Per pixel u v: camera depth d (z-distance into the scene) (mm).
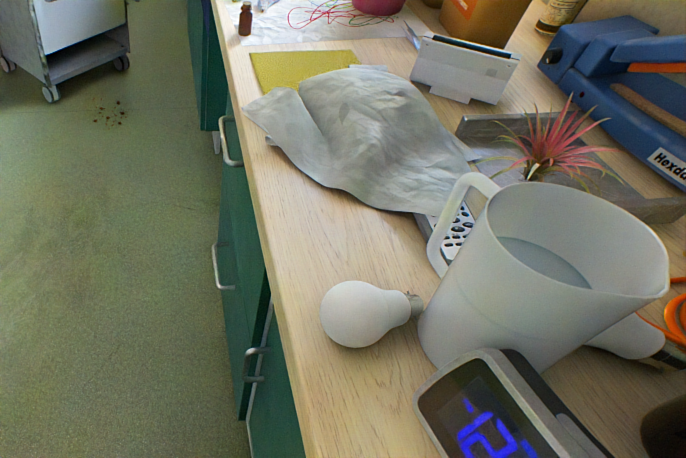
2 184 1821
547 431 320
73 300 1491
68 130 2036
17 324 1436
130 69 2347
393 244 552
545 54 751
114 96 2200
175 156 1937
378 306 430
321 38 856
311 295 506
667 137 617
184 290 1519
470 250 385
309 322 485
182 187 1822
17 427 1242
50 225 1691
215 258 1119
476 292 382
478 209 589
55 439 1224
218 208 1753
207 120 1836
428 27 889
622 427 423
